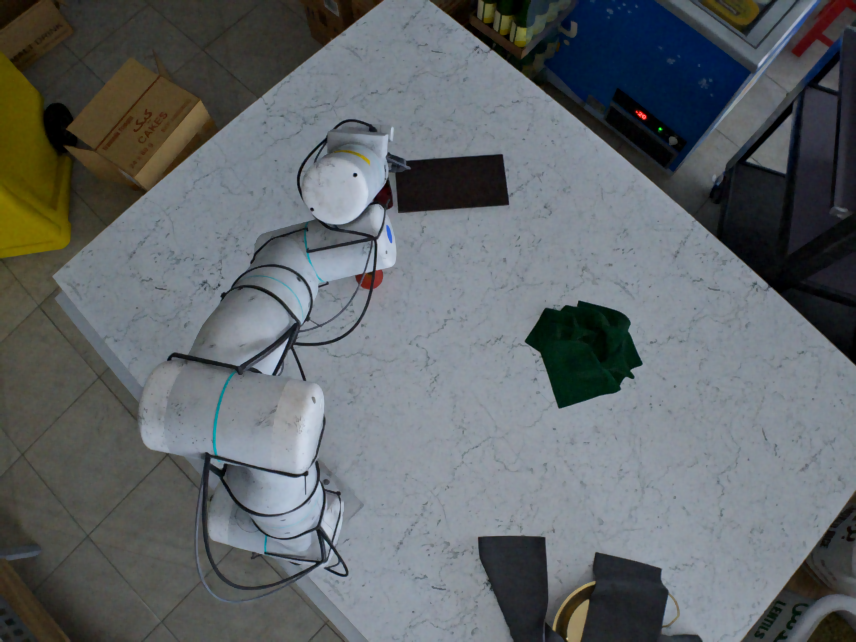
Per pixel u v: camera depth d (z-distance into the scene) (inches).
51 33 97.33
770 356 55.94
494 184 59.56
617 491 52.98
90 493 81.29
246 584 78.46
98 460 82.43
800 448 53.77
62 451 82.72
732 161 84.74
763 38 64.57
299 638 76.78
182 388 23.70
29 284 88.93
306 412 23.66
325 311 57.13
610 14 74.29
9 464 82.21
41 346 86.53
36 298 88.36
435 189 59.43
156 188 60.40
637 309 57.11
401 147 61.39
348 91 63.09
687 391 55.16
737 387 55.22
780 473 53.23
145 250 58.73
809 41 95.35
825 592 68.57
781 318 56.86
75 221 91.47
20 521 80.25
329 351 56.18
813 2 63.98
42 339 86.79
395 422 54.56
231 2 101.70
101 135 82.77
